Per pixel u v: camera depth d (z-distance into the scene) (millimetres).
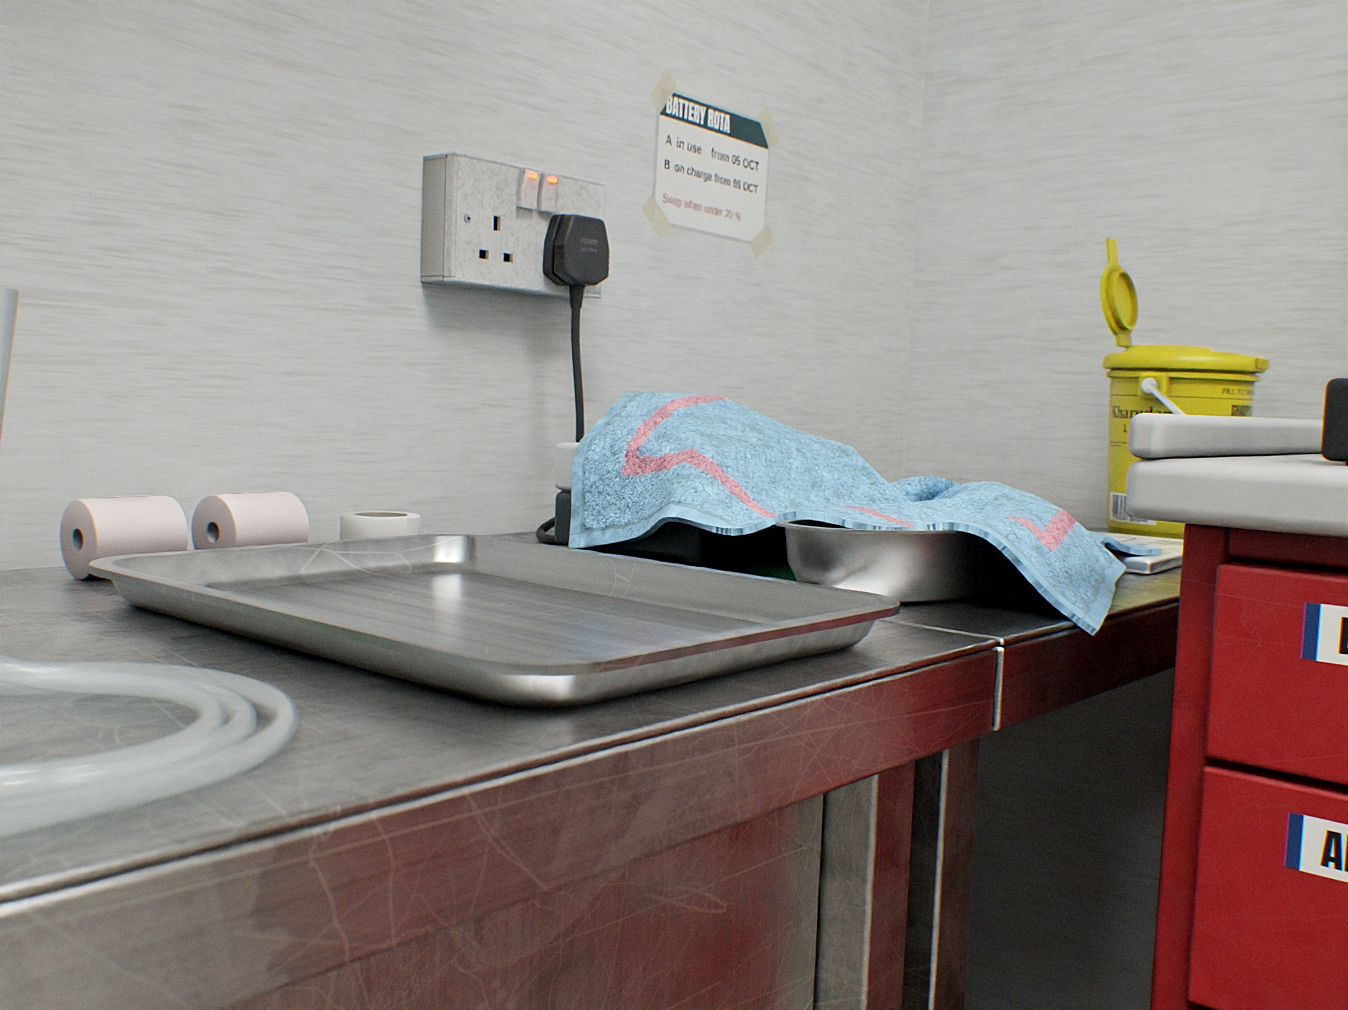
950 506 816
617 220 1043
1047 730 1309
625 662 437
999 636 617
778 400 1225
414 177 891
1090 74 1255
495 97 938
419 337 905
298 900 329
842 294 1290
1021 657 629
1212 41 1180
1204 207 1190
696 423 855
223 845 313
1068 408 1282
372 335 875
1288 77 1140
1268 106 1151
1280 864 612
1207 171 1187
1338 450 641
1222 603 624
